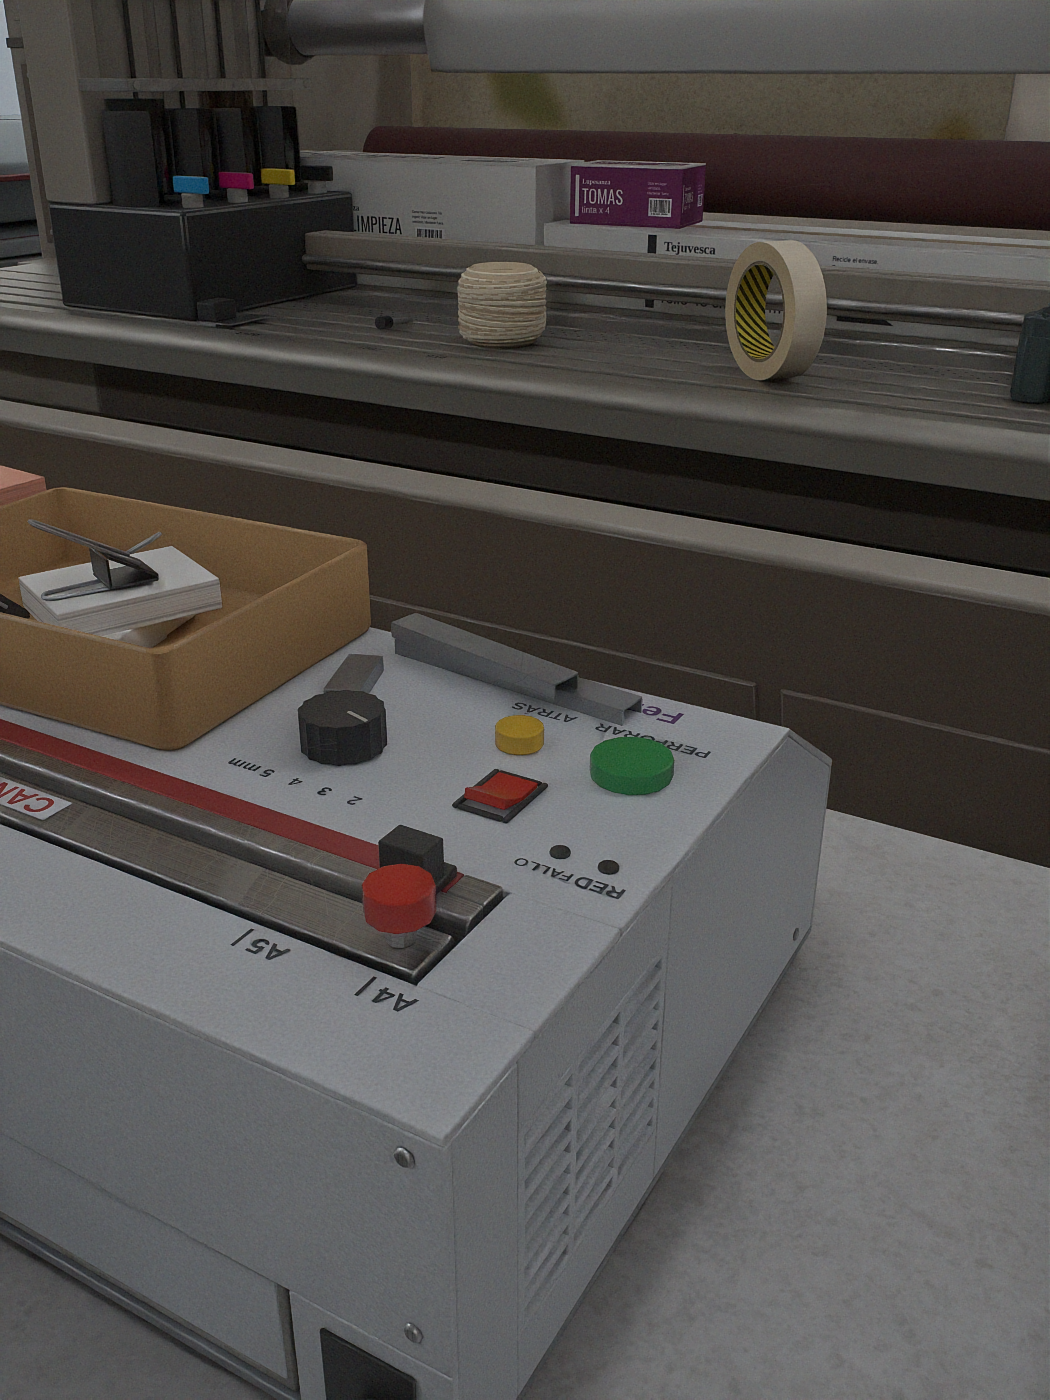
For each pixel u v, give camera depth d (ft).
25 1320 1.211
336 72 5.729
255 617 1.402
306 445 4.525
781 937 1.571
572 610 3.553
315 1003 0.975
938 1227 1.311
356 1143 0.903
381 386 3.922
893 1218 1.321
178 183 4.374
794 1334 1.199
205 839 1.195
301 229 4.789
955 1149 1.407
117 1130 1.068
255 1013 0.965
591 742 1.358
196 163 4.531
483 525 3.503
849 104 7.323
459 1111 0.874
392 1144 0.882
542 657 3.734
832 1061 1.532
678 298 4.162
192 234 4.322
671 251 4.509
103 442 4.114
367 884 1.010
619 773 1.252
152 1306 1.173
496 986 0.994
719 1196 1.347
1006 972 1.685
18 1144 1.185
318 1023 0.955
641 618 3.441
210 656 1.345
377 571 3.862
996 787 3.205
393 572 3.828
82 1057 1.052
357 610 1.585
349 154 5.289
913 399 3.382
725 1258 1.276
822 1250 1.285
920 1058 1.537
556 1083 1.010
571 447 3.989
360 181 5.058
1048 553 3.384
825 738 3.386
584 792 1.263
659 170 4.514
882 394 3.458
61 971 1.017
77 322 4.497
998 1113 1.456
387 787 1.271
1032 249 4.040
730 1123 1.441
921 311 3.777
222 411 4.664
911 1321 1.212
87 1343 1.189
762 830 1.383
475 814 1.225
